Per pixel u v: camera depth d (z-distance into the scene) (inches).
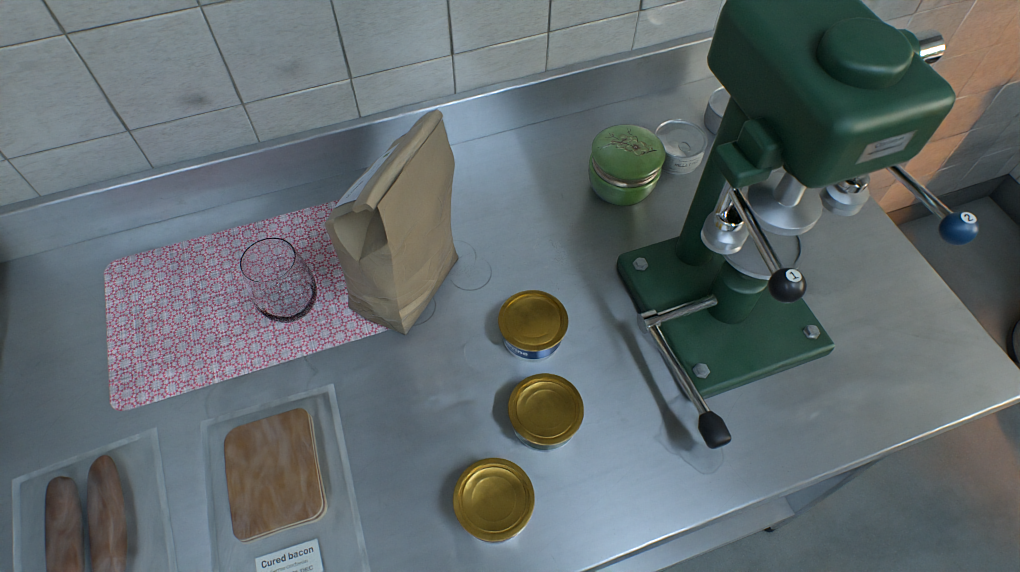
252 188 40.45
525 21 38.57
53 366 34.91
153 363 34.87
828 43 21.64
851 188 27.91
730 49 24.73
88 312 36.67
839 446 32.48
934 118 21.82
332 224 29.84
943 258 79.66
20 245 37.90
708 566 61.18
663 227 39.74
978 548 61.96
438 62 38.80
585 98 44.15
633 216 40.19
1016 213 82.00
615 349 35.36
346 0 33.74
